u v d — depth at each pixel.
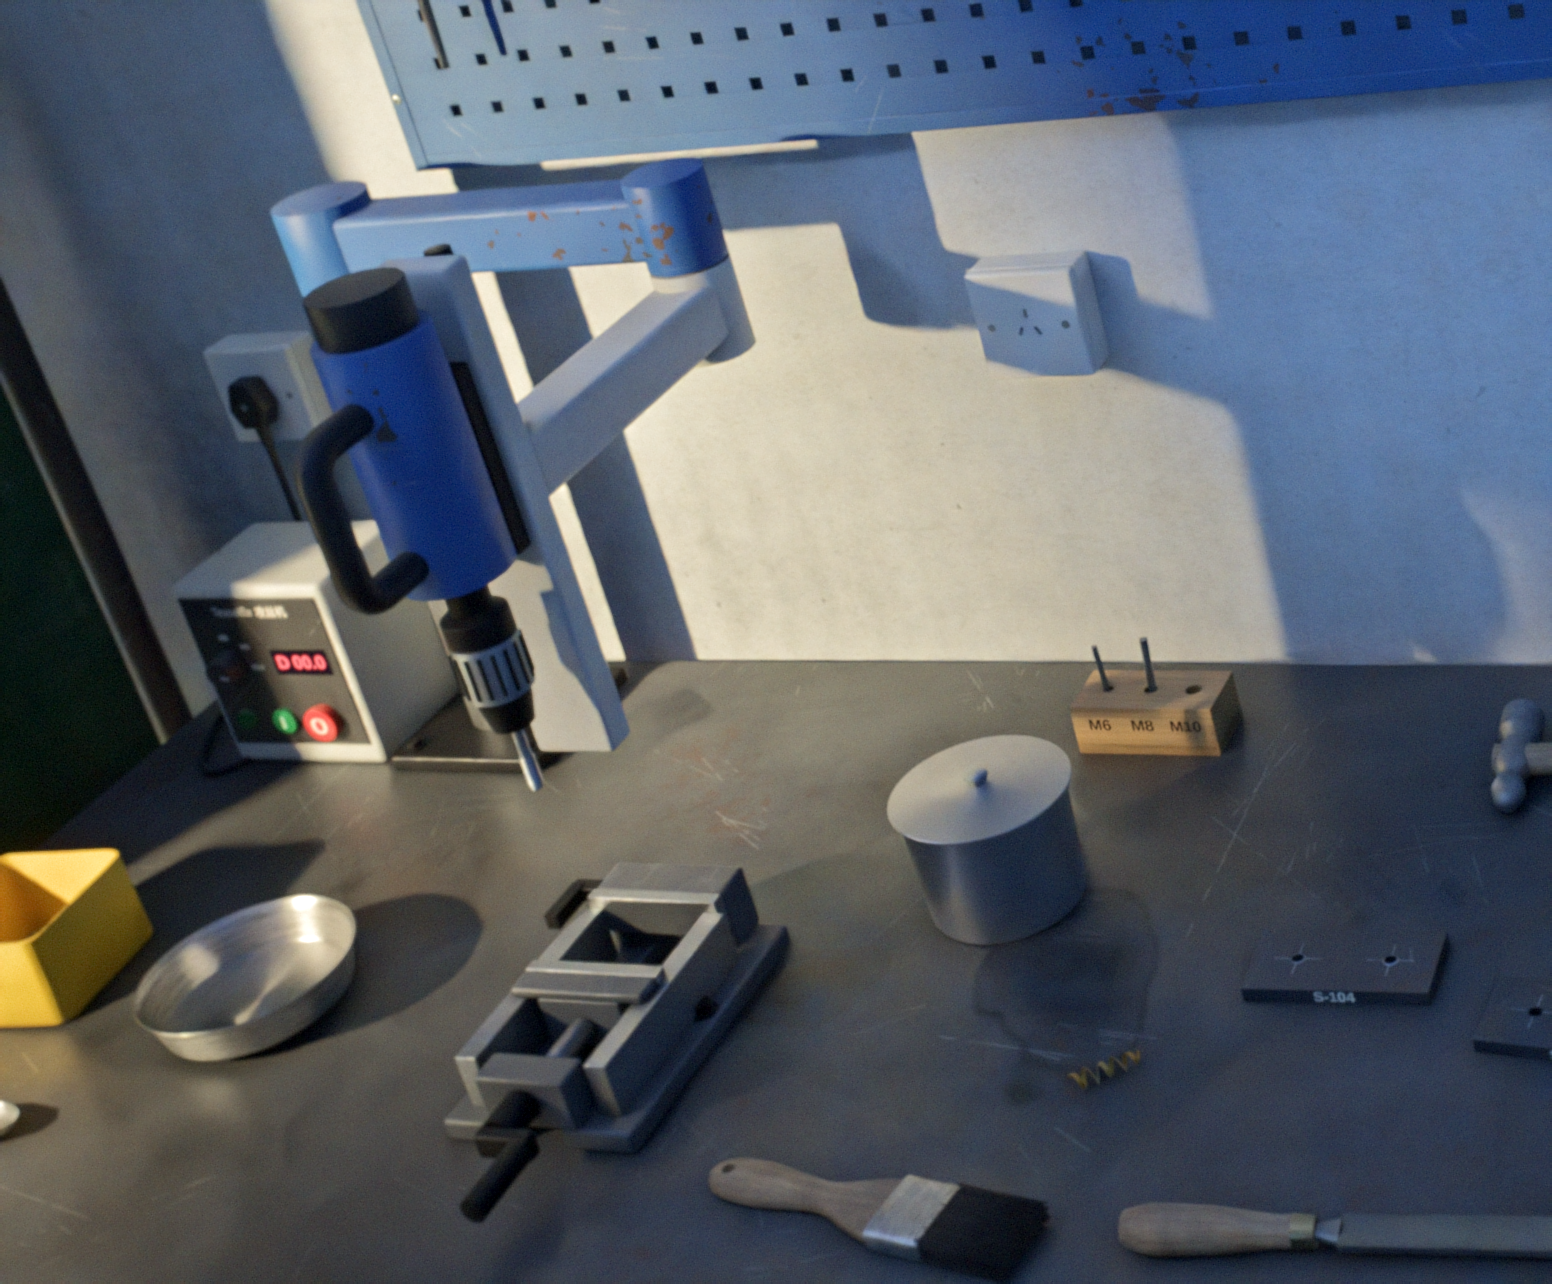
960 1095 1.577
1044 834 1.690
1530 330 1.786
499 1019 1.654
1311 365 1.858
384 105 2.029
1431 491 1.873
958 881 1.688
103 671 2.305
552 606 1.654
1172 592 1.994
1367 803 1.771
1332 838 1.742
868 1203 1.483
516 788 2.033
